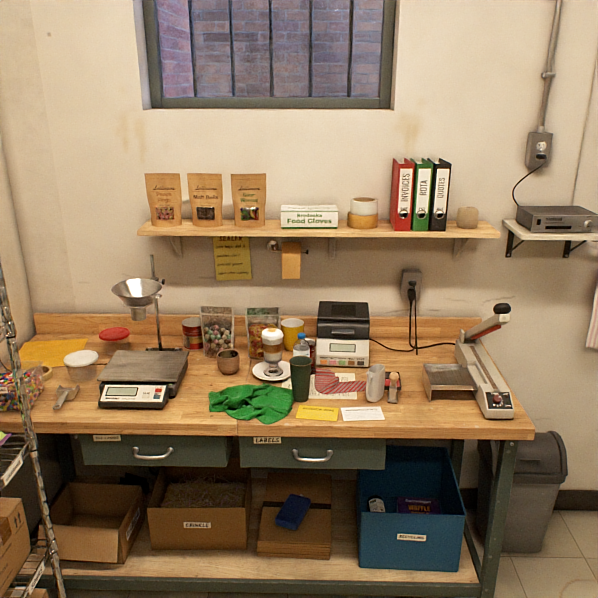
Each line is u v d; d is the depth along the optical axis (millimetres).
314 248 2274
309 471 2655
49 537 1749
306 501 2310
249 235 2069
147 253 2298
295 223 2079
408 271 2268
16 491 2280
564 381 2458
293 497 2331
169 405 1875
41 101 2100
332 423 1779
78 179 2199
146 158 2165
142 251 2295
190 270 2319
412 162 2005
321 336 2113
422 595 2074
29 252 2308
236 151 2147
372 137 2118
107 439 1827
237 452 2627
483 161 2139
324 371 2051
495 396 1786
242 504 2321
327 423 1779
